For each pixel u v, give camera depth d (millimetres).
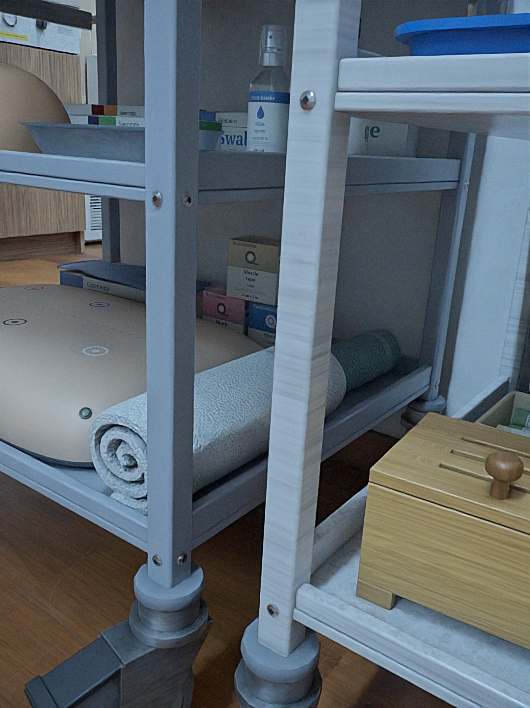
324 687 534
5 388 543
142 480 465
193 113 338
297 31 275
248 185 395
